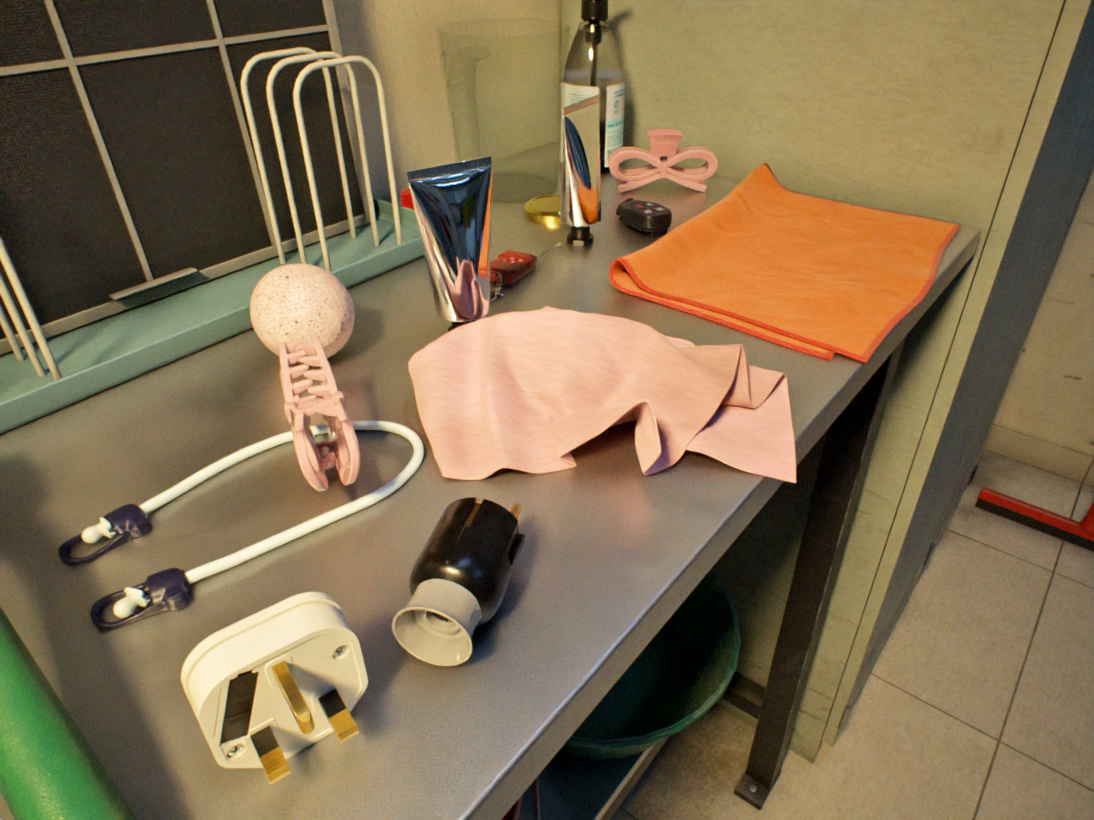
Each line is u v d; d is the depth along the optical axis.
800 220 0.664
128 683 0.274
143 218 0.561
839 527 0.804
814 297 0.530
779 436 0.397
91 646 0.288
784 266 0.580
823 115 0.709
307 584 0.314
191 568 0.322
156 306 0.526
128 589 0.300
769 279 0.560
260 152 0.541
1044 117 0.604
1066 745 1.158
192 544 0.334
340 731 0.236
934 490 0.962
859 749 1.154
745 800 1.087
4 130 0.438
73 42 0.452
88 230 0.487
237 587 0.313
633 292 0.543
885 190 0.704
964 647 1.311
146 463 0.383
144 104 0.492
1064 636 1.330
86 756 0.220
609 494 0.361
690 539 0.335
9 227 0.453
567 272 0.579
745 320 0.503
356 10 0.641
